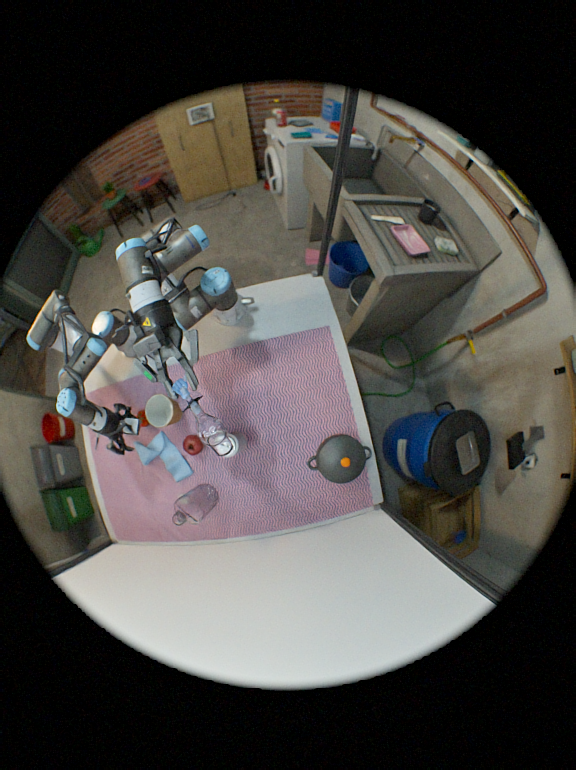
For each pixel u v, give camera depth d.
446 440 0.884
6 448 0.771
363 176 1.116
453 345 1.121
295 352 0.809
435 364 1.342
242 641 0.240
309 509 0.730
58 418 1.323
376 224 0.789
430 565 0.336
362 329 1.302
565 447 0.413
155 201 1.833
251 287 0.850
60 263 1.568
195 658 0.176
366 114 0.764
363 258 1.482
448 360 1.200
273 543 0.661
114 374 0.807
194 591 0.414
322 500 0.734
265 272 1.665
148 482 0.744
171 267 0.433
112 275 1.710
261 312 0.833
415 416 1.228
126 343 0.747
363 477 0.744
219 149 1.357
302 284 0.849
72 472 1.303
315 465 0.753
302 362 0.803
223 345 0.816
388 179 0.988
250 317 0.831
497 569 0.664
